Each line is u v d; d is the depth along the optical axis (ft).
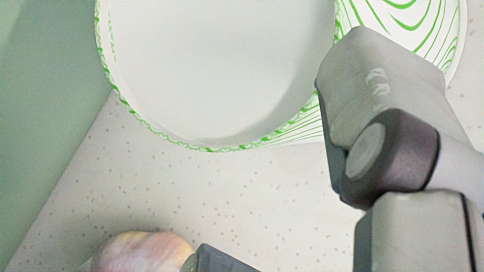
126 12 0.530
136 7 0.526
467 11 0.771
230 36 0.502
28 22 0.687
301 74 0.486
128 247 0.841
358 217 0.834
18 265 1.016
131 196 0.941
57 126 0.870
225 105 0.508
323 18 0.477
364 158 0.265
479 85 0.774
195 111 0.517
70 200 0.976
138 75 0.531
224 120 0.510
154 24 0.522
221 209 0.896
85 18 0.766
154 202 0.930
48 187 0.961
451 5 0.735
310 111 0.479
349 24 0.472
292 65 0.488
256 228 0.881
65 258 0.987
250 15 0.495
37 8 0.685
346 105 0.320
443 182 0.255
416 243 0.231
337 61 0.360
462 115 0.782
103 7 0.526
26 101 0.775
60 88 0.817
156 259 0.824
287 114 0.492
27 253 1.009
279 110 0.494
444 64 0.750
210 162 0.896
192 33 0.512
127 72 0.534
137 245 0.843
